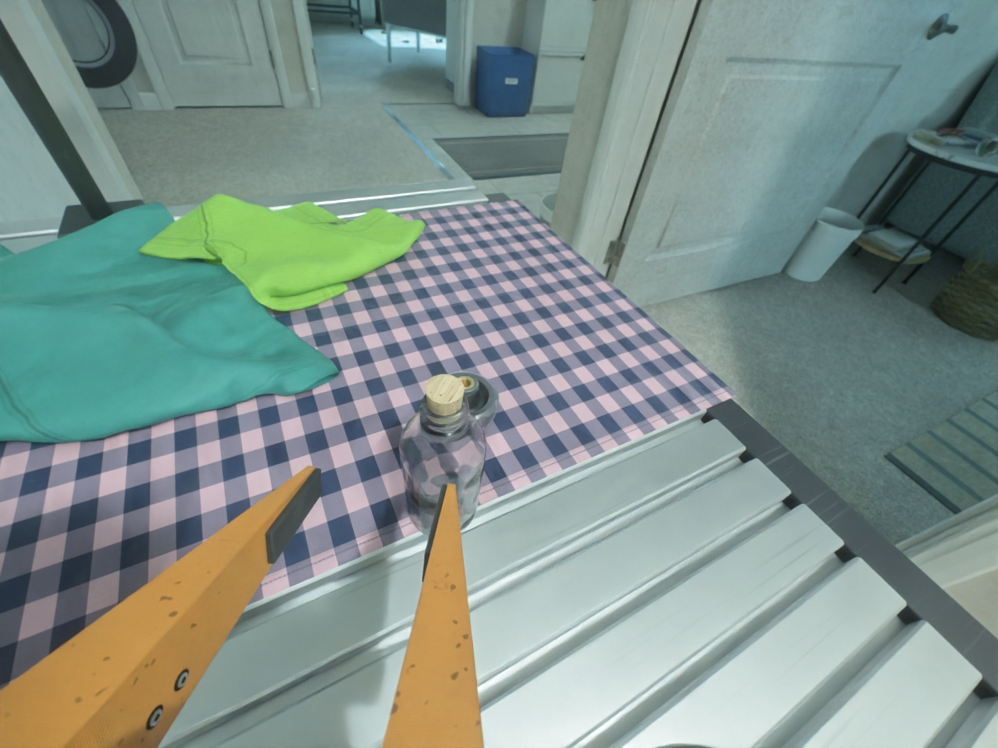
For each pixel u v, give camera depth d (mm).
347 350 314
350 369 302
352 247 372
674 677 203
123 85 2493
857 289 1992
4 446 234
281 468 243
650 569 226
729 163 1333
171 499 224
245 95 2773
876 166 1984
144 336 258
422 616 91
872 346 1682
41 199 966
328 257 365
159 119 2526
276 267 329
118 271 338
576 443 278
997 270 1862
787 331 1691
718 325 1669
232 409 267
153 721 79
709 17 968
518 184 2424
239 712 175
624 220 1496
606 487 258
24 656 173
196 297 311
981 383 1590
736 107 1188
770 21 1045
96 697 68
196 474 235
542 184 2461
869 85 1369
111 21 2077
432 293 375
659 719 182
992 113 1847
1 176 845
